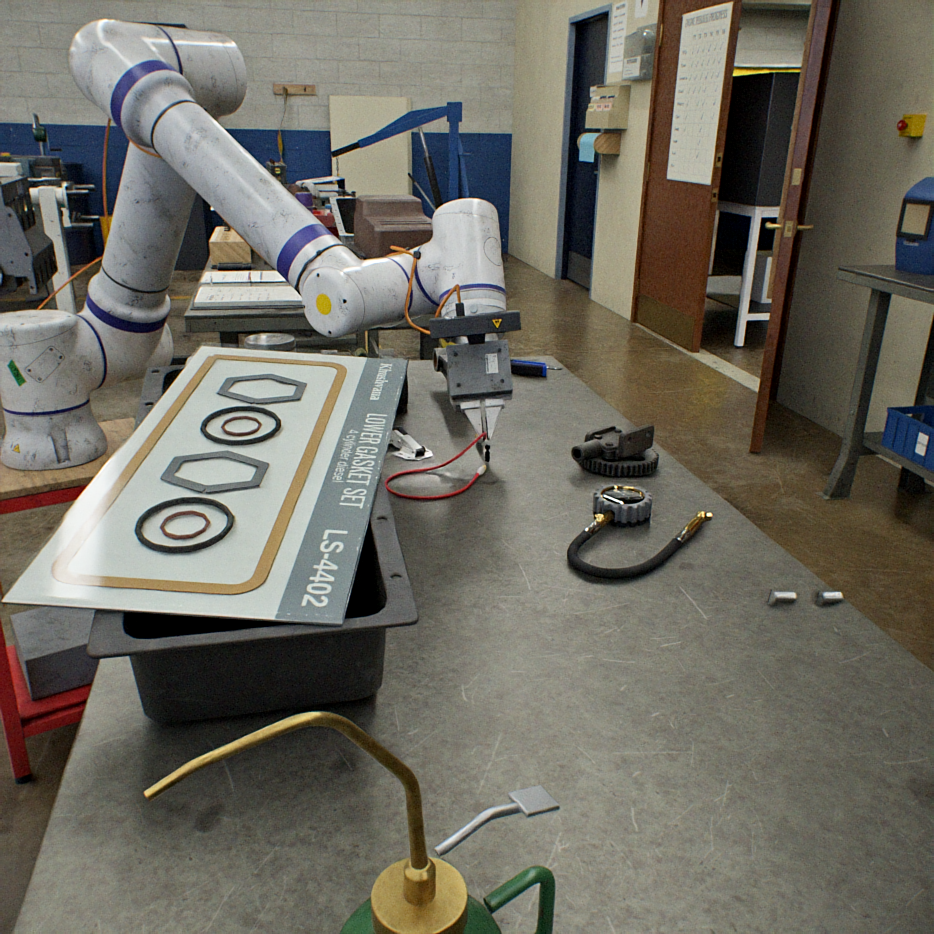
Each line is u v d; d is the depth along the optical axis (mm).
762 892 570
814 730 722
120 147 8477
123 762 674
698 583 949
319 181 5722
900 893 572
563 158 7601
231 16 8267
